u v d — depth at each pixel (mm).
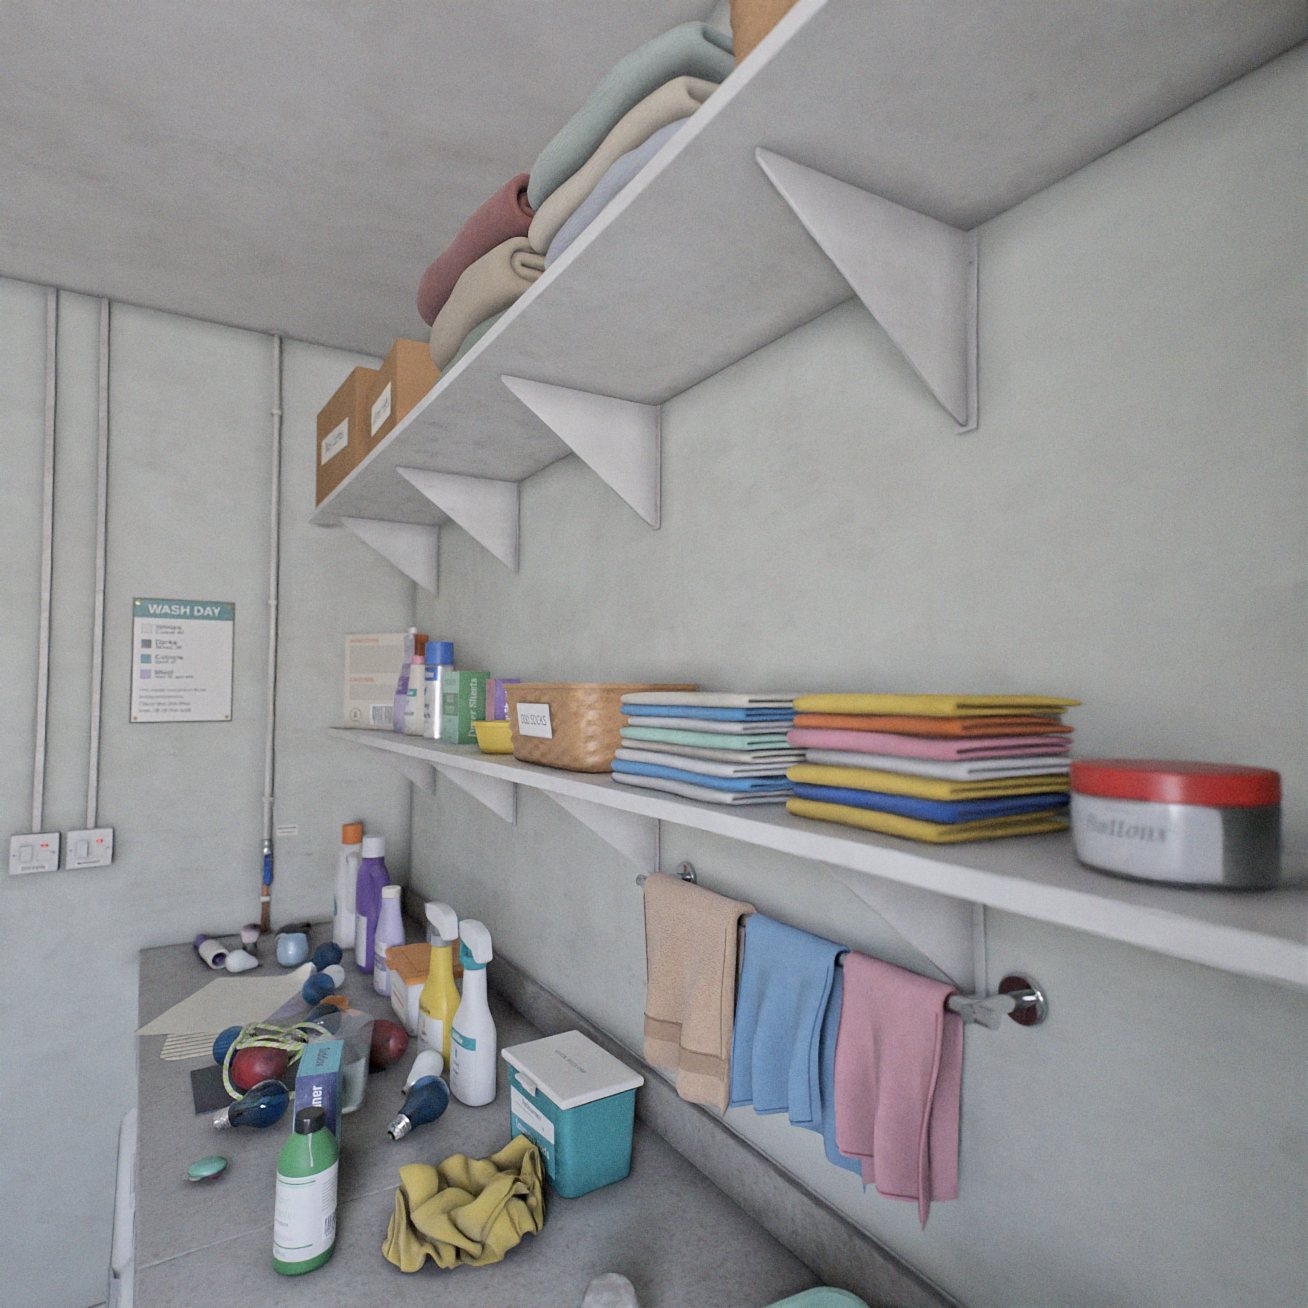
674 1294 893
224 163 1532
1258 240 598
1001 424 764
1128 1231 658
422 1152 1155
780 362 1033
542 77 1308
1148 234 661
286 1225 924
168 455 2123
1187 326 634
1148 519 652
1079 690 695
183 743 2117
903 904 727
